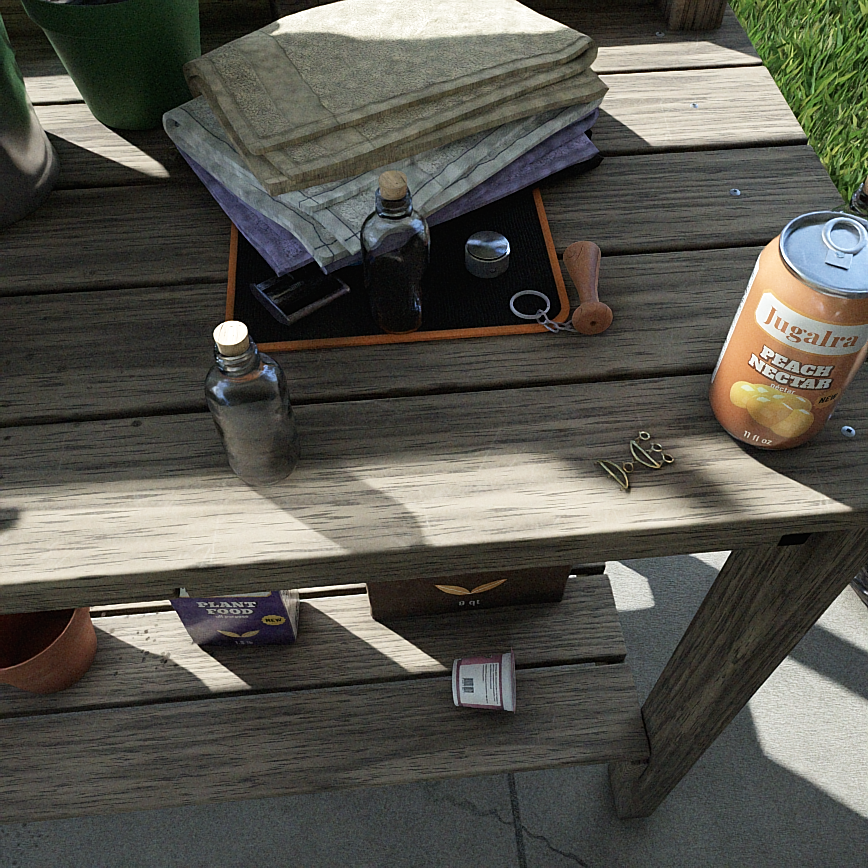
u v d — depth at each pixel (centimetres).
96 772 95.1
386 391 50.3
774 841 114.0
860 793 117.6
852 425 48.7
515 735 97.5
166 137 64.6
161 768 95.4
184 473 46.7
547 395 50.0
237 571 44.0
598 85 59.3
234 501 45.7
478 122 55.8
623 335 52.7
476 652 103.3
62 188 61.6
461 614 106.2
